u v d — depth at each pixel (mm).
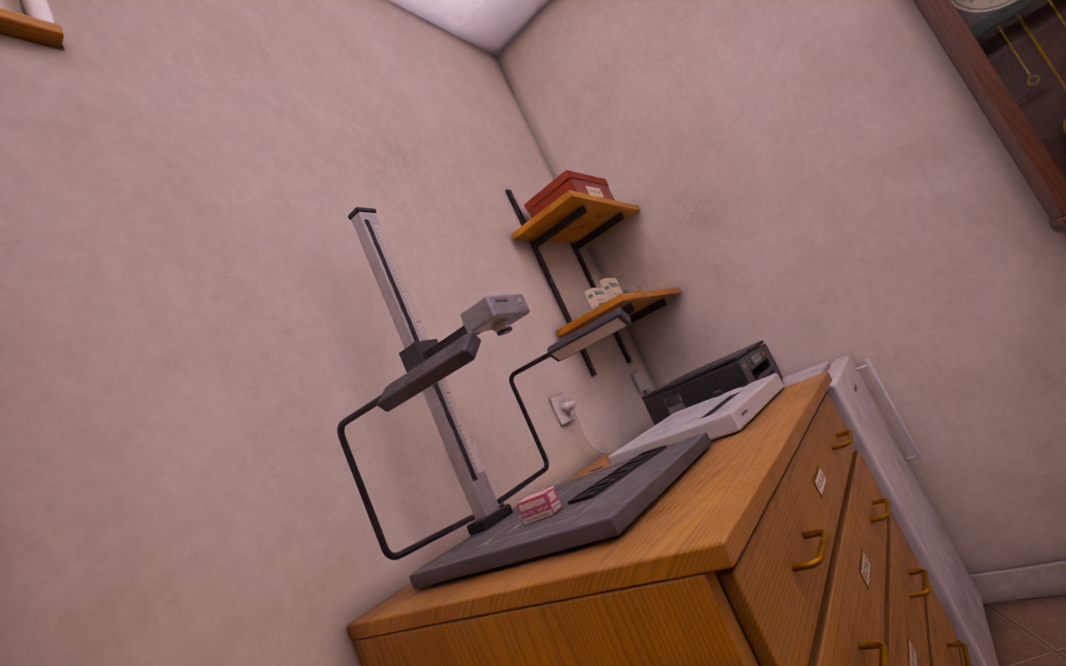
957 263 1539
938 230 1553
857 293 1687
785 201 1769
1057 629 1386
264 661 760
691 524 576
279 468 890
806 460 865
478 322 904
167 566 724
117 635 658
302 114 1287
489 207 1751
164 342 841
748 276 1864
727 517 546
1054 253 1422
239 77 1188
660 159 1986
